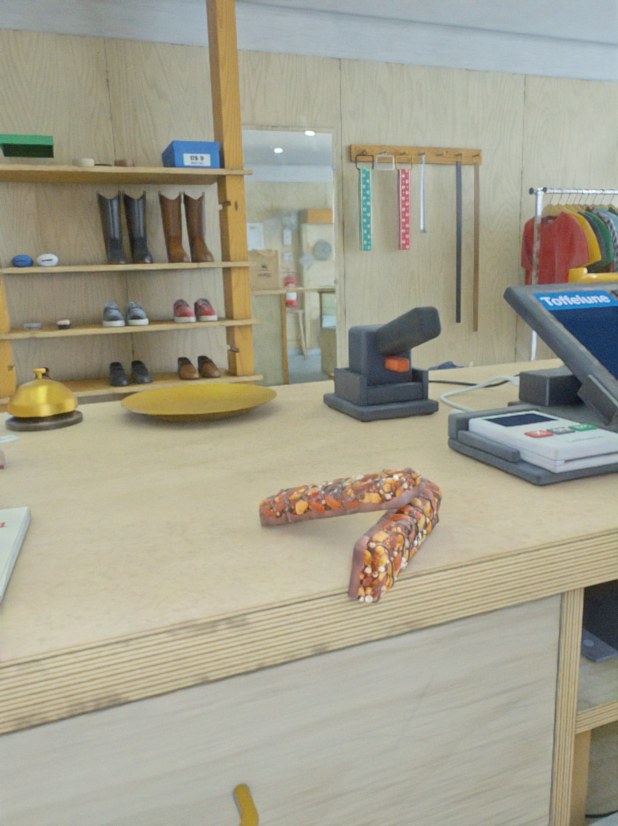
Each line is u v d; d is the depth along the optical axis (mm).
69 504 490
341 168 3629
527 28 3787
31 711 300
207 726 357
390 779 412
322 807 396
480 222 4011
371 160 3663
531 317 659
